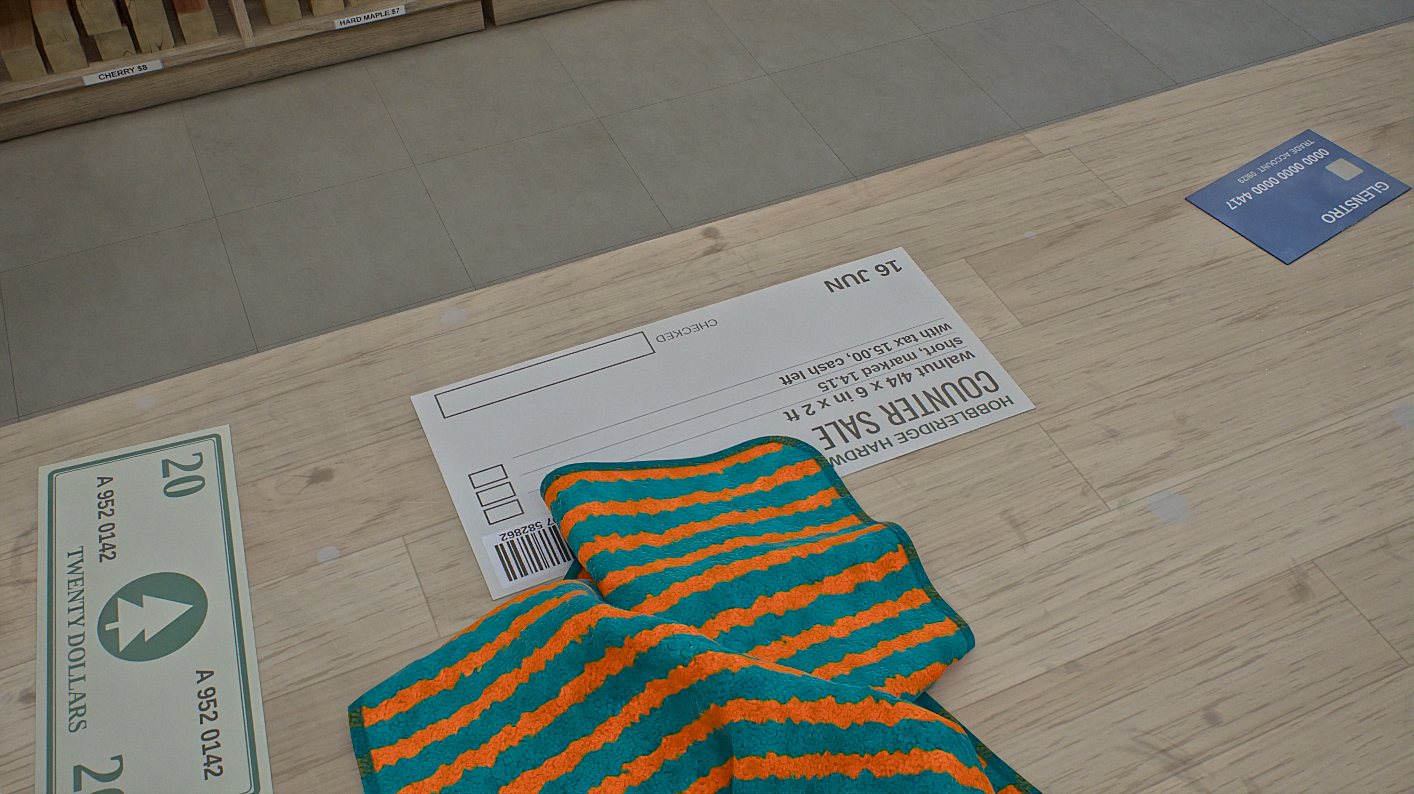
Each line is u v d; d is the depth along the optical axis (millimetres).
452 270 1940
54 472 481
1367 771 402
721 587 418
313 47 2264
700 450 488
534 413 500
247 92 2243
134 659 428
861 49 2332
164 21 2122
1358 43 671
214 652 430
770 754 363
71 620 438
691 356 520
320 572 451
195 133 2165
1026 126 2179
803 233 571
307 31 2209
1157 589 447
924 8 2423
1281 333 530
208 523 465
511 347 524
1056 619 439
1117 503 472
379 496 474
